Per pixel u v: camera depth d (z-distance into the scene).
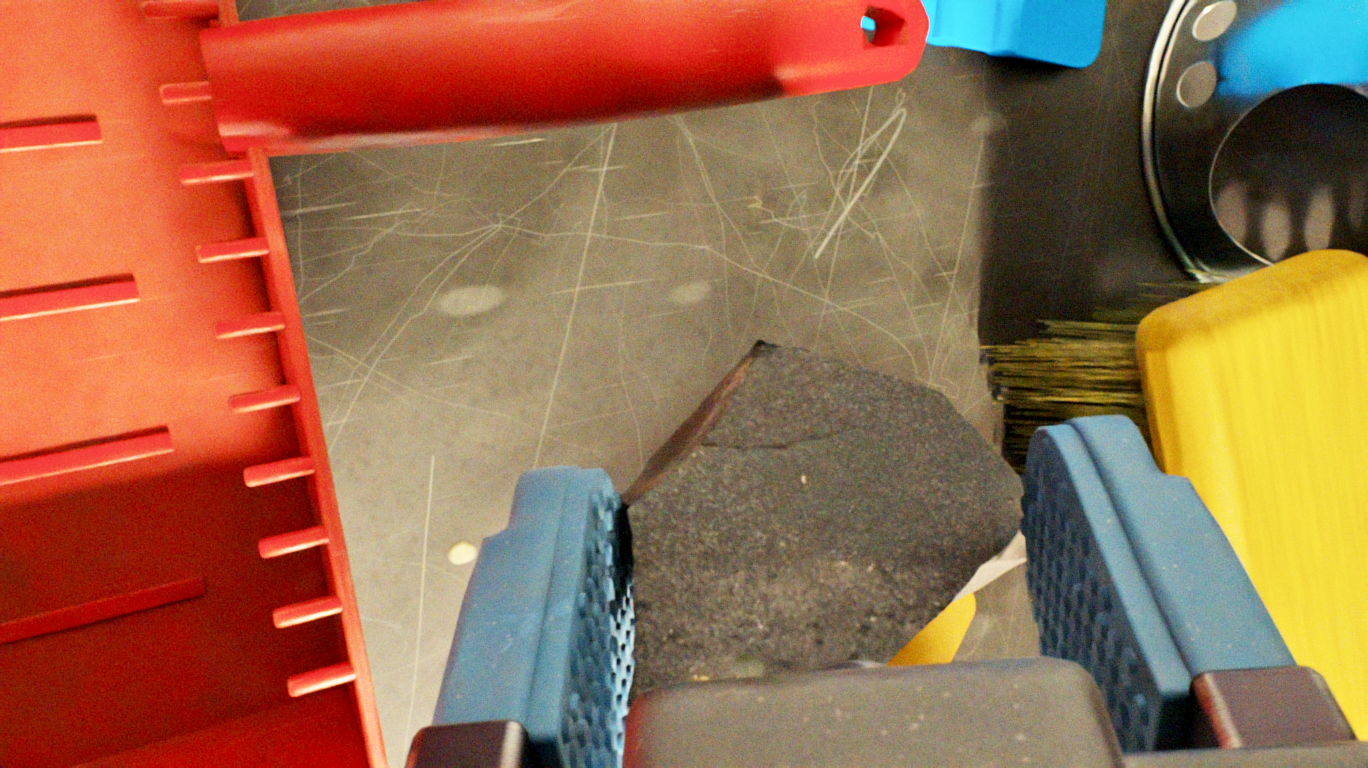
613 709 0.137
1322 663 0.260
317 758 0.209
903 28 0.211
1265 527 0.249
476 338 0.245
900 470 0.163
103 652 0.221
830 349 0.279
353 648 0.195
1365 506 0.260
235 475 0.227
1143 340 0.250
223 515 0.227
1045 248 0.301
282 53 0.177
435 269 0.241
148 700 0.225
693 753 0.071
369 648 0.244
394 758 0.248
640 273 0.258
